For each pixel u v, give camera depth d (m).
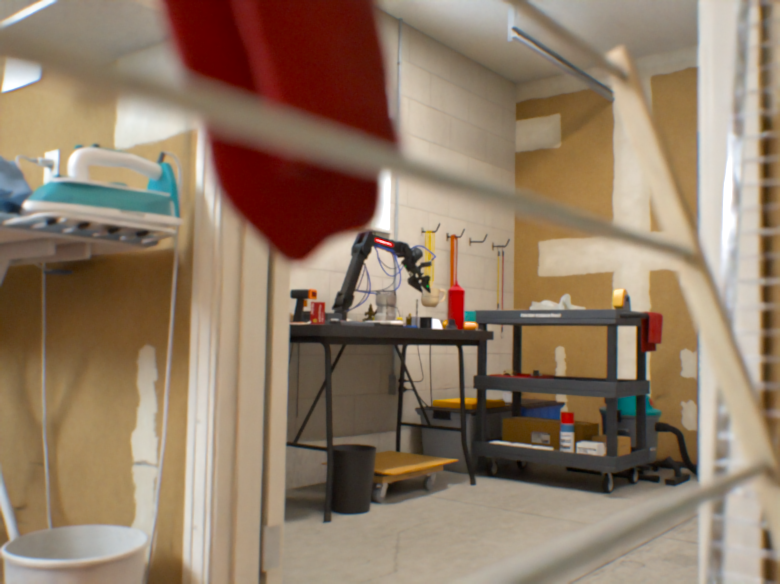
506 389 3.825
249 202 0.357
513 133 5.187
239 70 0.348
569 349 4.880
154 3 1.537
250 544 1.578
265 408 1.645
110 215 1.390
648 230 4.606
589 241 4.836
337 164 0.346
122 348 1.738
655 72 4.632
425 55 4.401
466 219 4.710
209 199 1.550
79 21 1.604
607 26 4.247
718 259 0.933
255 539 1.589
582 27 4.268
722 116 0.939
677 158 4.522
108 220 1.358
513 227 5.165
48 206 1.328
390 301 3.398
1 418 2.077
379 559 2.415
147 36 1.677
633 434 4.031
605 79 4.828
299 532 2.728
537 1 3.953
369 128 0.319
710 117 0.949
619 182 4.735
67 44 0.204
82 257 1.507
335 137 0.282
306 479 3.592
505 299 5.065
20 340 2.035
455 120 4.633
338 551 2.496
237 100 0.249
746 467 0.526
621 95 0.650
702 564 0.930
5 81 2.162
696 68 4.481
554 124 5.032
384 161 0.305
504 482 3.776
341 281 3.807
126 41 1.708
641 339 3.588
